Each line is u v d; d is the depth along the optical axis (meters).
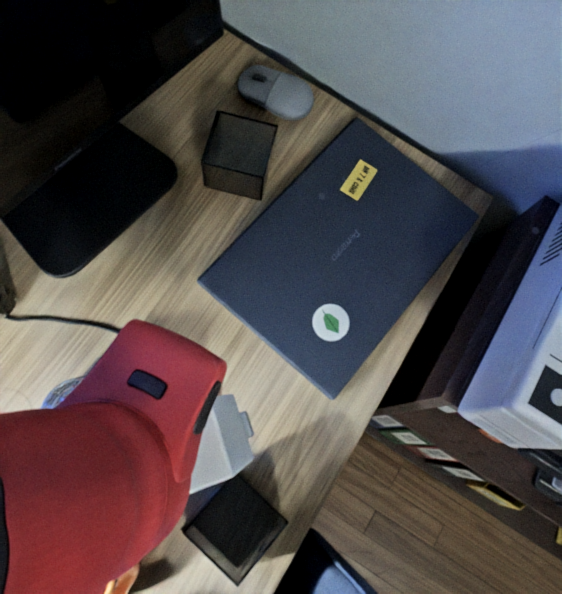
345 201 0.805
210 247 0.781
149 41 0.655
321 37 0.834
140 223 0.778
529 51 0.655
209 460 0.371
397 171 0.831
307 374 0.725
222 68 0.869
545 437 0.578
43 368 0.706
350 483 1.407
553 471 0.658
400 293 0.775
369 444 1.442
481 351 0.728
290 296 0.753
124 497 0.250
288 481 0.705
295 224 0.784
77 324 0.724
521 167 0.829
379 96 0.873
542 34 0.627
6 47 0.509
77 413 0.292
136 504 0.264
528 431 0.588
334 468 0.717
